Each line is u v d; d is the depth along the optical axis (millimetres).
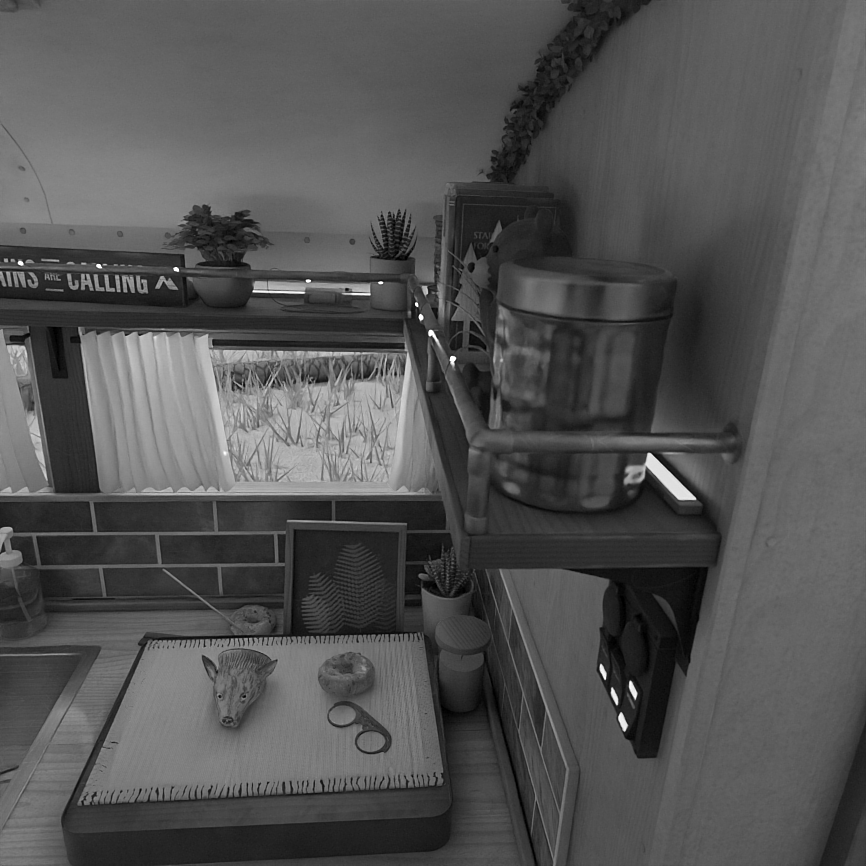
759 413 405
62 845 889
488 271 572
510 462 472
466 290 757
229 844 866
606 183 670
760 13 410
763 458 416
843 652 478
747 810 524
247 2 676
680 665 500
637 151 594
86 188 1096
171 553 1337
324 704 1060
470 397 478
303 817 877
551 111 853
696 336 486
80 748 1036
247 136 1001
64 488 1283
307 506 1328
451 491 487
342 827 873
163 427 1229
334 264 1188
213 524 1324
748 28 423
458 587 1216
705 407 473
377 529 1254
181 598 1369
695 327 488
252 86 874
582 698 732
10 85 875
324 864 879
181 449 1243
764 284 404
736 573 443
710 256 468
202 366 1165
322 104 920
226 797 900
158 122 966
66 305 1043
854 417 416
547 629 872
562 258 502
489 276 573
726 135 448
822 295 388
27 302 1052
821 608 464
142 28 736
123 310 1026
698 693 475
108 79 859
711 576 455
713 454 462
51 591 1342
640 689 539
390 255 1093
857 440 422
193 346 1171
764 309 397
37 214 1116
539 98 851
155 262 1040
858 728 504
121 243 1146
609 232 661
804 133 362
